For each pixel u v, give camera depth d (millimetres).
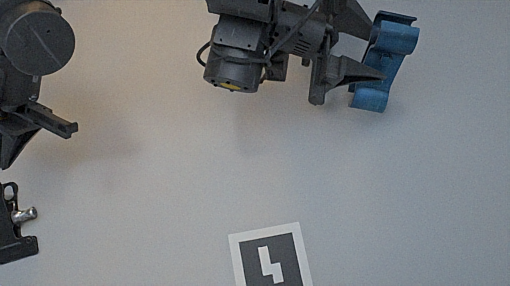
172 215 541
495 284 525
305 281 518
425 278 525
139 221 536
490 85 641
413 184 573
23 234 521
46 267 508
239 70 429
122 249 522
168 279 511
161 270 514
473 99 630
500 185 578
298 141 589
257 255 527
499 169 587
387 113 613
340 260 529
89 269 510
